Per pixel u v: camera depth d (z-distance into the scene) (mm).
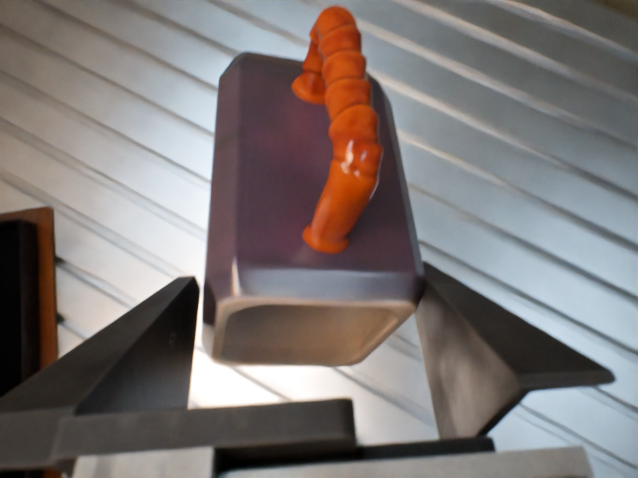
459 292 141
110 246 481
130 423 81
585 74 490
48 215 487
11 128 526
